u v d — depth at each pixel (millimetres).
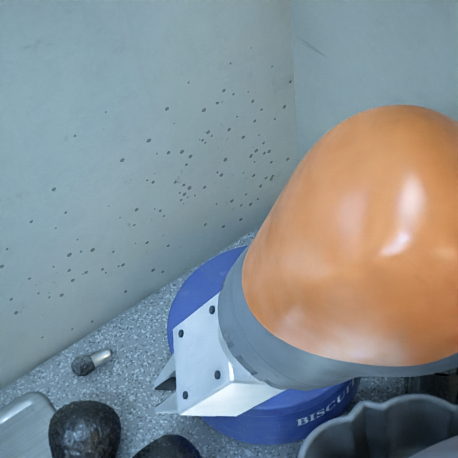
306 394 816
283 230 442
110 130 820
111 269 953
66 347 992
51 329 954
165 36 788
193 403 601
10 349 932
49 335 959
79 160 819
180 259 1021
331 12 810
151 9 759
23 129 755
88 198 860
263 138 974
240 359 529
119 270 963
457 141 403
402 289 390
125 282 983
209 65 847
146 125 845
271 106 946
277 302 454
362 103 852
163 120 856
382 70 792
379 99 822
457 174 391
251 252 491
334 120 916
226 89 884
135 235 942
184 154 907
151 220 942
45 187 814
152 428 904
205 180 957
